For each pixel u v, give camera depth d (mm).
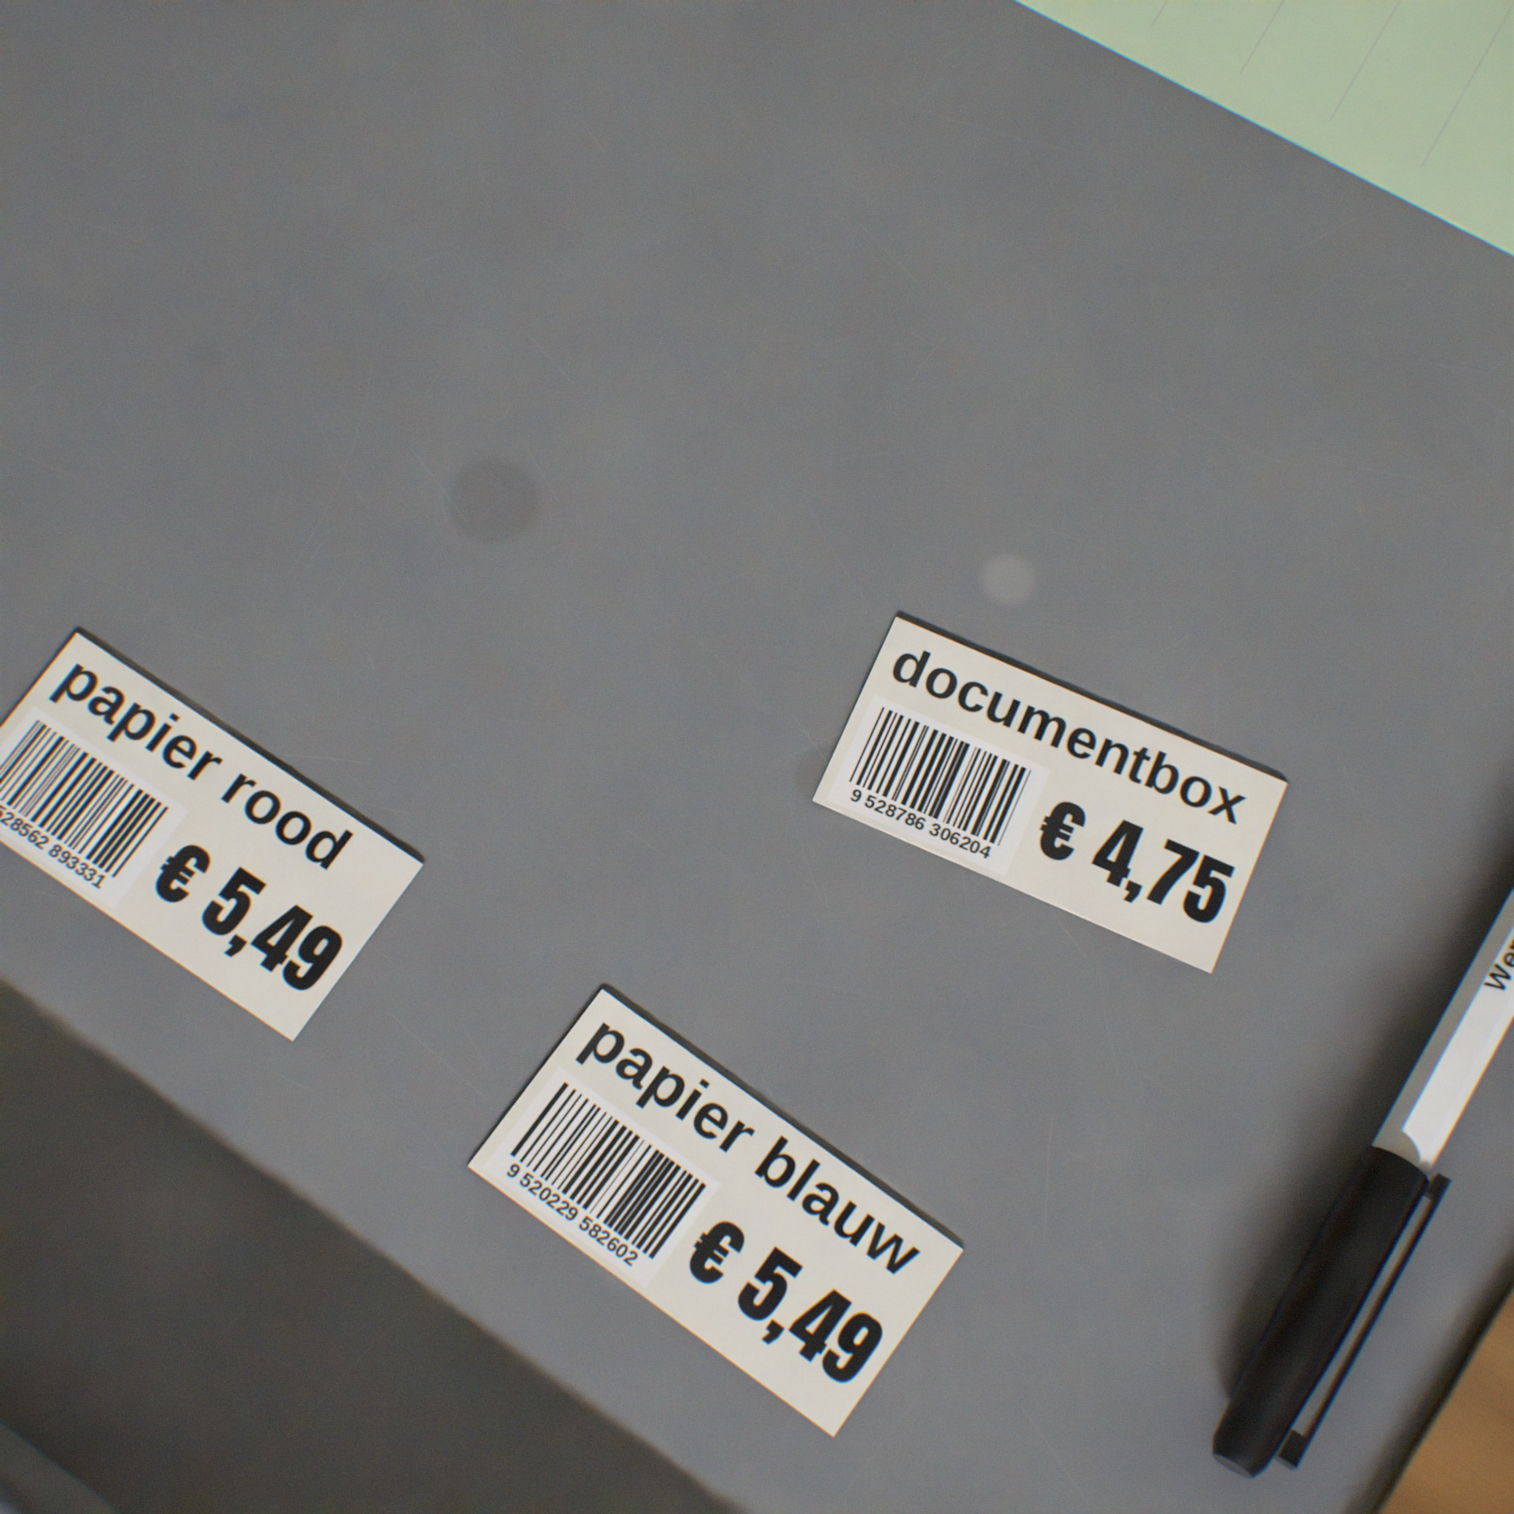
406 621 416
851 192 441
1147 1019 402
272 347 429
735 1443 382
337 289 433
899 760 412
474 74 445
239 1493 378
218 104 442
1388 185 444
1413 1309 391
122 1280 386
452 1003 399
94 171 437
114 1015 397
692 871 406
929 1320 388
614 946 403
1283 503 427
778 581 420
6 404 425
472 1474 380
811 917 405
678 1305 387
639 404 428
